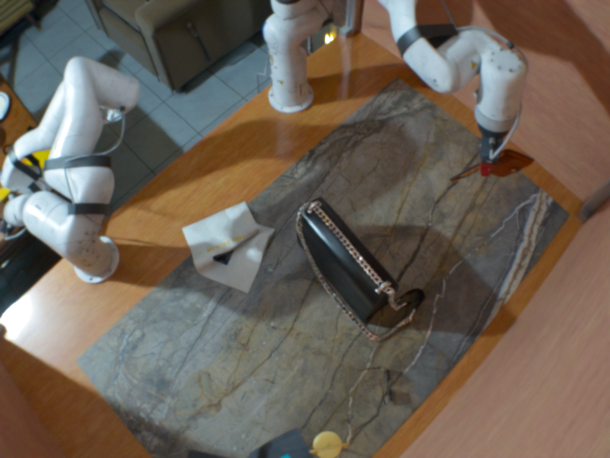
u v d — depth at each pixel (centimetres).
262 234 117.5
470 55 70.5
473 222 118.9
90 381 106.1
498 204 120.6
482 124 78.4
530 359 71.1
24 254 215.4
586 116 100.5
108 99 93.7
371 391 103.9
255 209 122.0
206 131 238.3
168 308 112.6
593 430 34.0
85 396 104.6
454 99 134.3
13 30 272.6
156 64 224.9
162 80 236.6
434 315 110.1
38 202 89.5
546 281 109.5
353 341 108.5
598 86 91.8
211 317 111.5
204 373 106.5
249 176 126.0
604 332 49.1
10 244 137.3
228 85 249.5
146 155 234.2
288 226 119.9
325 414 102.3
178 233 120.3
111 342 109.6
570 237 116.6
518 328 98.8
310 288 113.6
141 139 238.1
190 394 104.6
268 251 117.5
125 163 232.8
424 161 126.1
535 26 94.7
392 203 121.5
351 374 105.5
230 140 130.5
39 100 253.0
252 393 104.5
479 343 107.2
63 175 86.6
